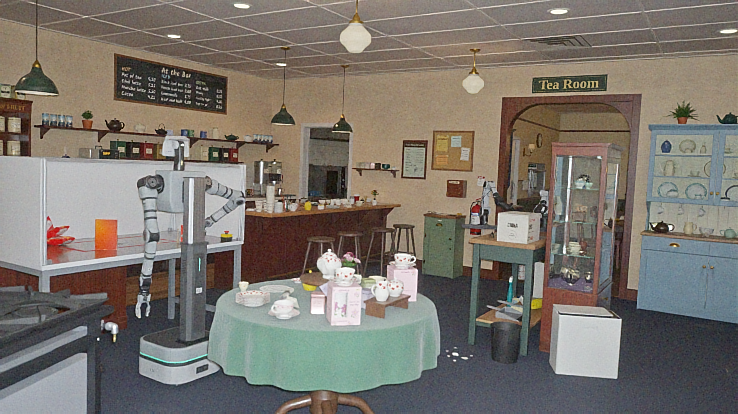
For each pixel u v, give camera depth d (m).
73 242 4.153
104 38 6.696
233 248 4.560
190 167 4.935
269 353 2.437
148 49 7.271
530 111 10.996
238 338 2.522
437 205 8.038
